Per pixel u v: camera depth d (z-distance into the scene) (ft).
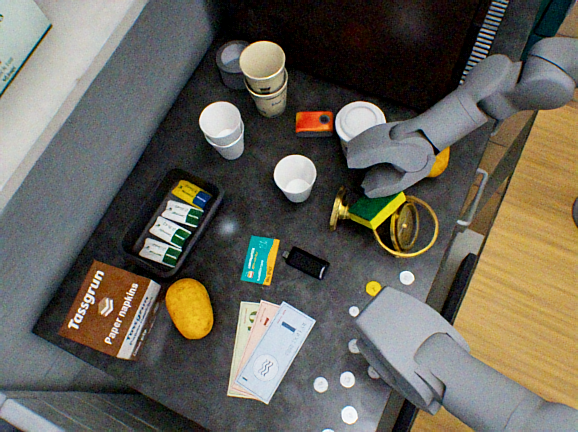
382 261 2.768
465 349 1.760
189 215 2.946
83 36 1.577
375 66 2.859
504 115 2.223
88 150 2.683
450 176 2.915
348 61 2.930
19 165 1.432
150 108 3.075
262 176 3.025
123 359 2.701
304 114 3.054
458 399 1.596
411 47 2.588
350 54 2.864
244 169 3.054
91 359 2.716
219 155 3.105
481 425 1.542
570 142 3.024
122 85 2.737
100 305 2.532
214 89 3.289
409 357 1.693
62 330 2.503
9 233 2.381
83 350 2.738
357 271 2.760
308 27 2.817
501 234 2.856
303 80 3.251
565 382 2.548
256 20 2.975
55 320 2.815
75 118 2.495
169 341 2.714
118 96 2.742
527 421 1.449
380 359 1.747
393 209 2.572
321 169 3.006
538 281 2.743
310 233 2.865
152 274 2.862
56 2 1.640
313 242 2.844
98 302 2.539
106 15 1.600
